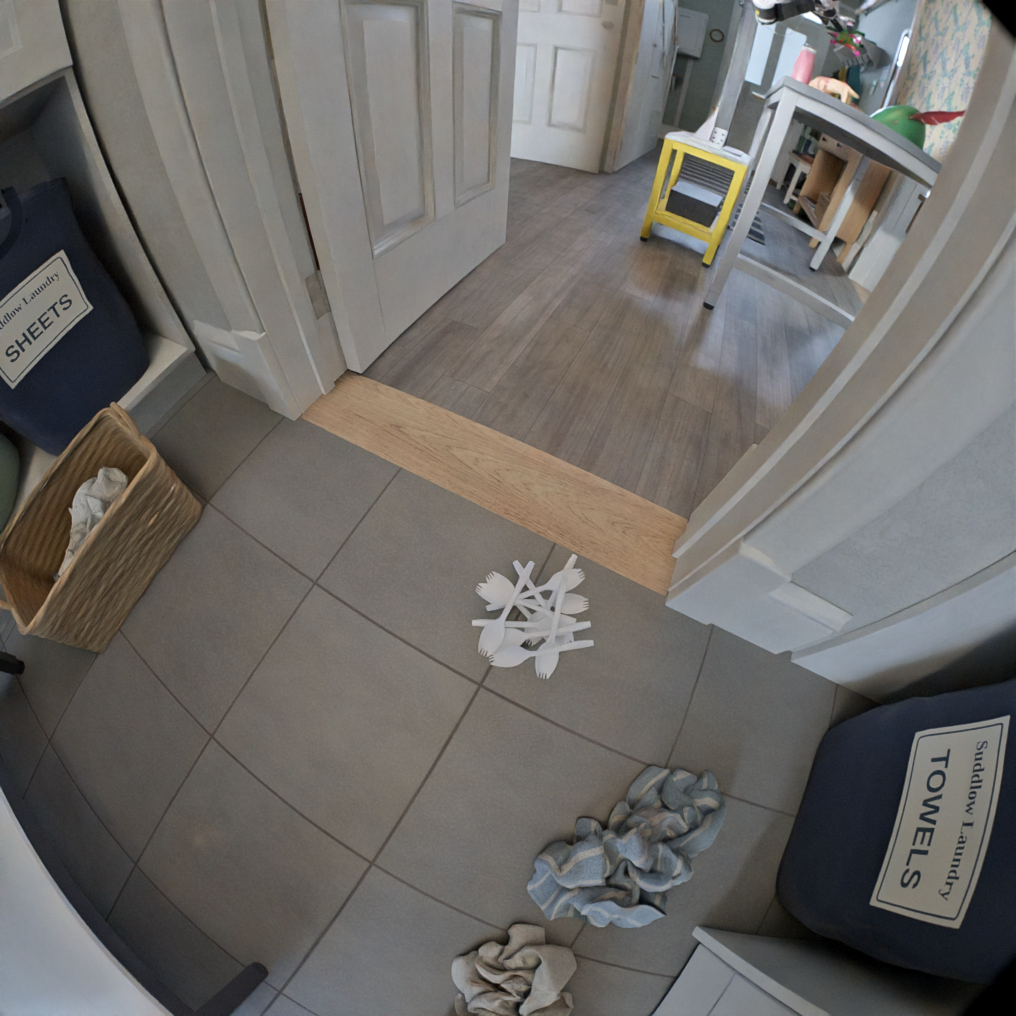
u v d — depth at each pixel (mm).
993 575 211
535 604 627
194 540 684
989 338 122
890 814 251
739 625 578
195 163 357
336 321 784
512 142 1975
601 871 381
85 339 577
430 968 337
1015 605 197
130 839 381
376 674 580
